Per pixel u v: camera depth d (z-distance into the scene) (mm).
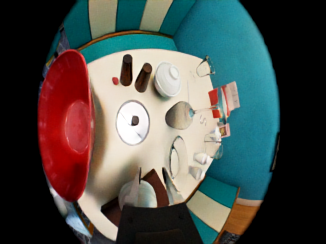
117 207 163
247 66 215
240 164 393
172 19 528
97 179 175
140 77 213
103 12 205
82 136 163
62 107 104
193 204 591
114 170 211
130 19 402
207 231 242
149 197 145
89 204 129
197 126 412
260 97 157
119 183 212
